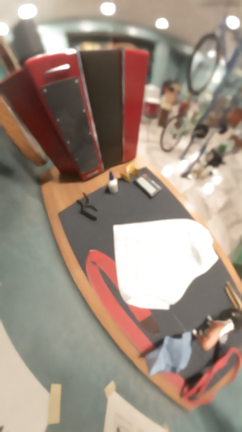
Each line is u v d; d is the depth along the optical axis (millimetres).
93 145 265
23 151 204
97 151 295
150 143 1707
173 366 141
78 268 284
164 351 174
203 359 161
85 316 210
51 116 141
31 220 241
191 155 1634
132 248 300
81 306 227
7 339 50
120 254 294
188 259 281
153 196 346
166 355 173
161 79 2317
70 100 131
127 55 86
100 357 136
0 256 109
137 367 178
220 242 1076
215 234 1113
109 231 320
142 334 213
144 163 426
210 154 1710
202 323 213
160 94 2534
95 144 268
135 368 169
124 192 367
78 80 104
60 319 143
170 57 1950
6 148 216
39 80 74
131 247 301
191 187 1353
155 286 253
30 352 60
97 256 282
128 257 286
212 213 1215
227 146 952
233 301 217
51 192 377
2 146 196
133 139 324
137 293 238
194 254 276
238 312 172
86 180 393
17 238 164
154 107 1154
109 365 131
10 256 128
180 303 243
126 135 294
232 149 1198
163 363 137
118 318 232
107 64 96
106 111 197
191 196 1299
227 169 1576
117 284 267
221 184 1411
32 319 98
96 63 89
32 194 305
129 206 348
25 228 203
